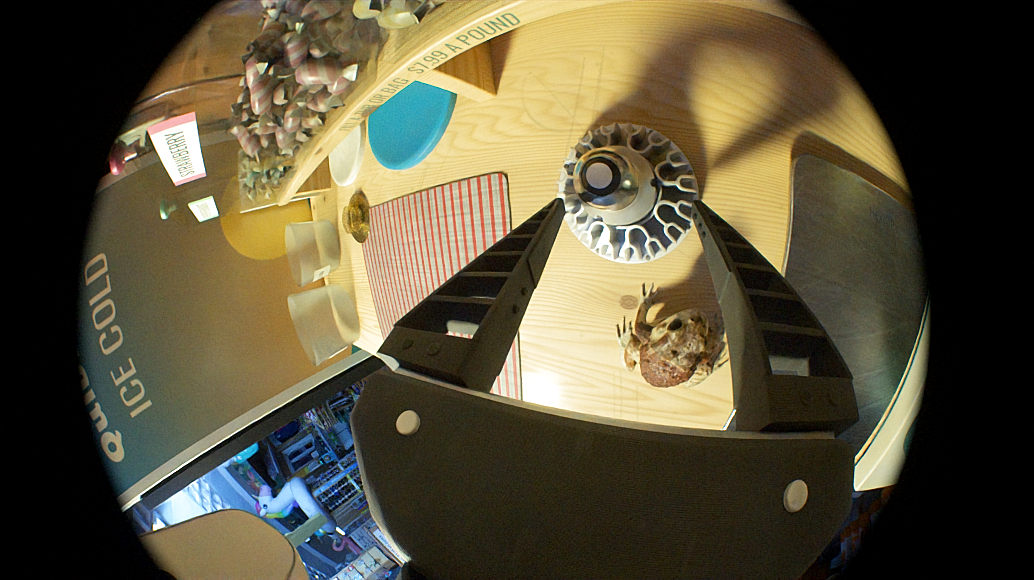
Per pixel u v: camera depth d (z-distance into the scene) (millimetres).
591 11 89
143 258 131
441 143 210
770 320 55
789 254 84
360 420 55
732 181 103
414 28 74
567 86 133
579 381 224
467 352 70
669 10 59
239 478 1842
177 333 226
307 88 88
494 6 54
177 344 226
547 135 159
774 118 63
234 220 313
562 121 148
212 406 294
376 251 330
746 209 104
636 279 166
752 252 66
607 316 189
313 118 127
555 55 124
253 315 388
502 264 107
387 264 324
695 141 106
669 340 121
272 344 433
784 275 90
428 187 240
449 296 91
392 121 223
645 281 163
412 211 262
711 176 110
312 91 93
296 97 87
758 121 72
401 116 213
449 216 236
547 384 247
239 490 1690
